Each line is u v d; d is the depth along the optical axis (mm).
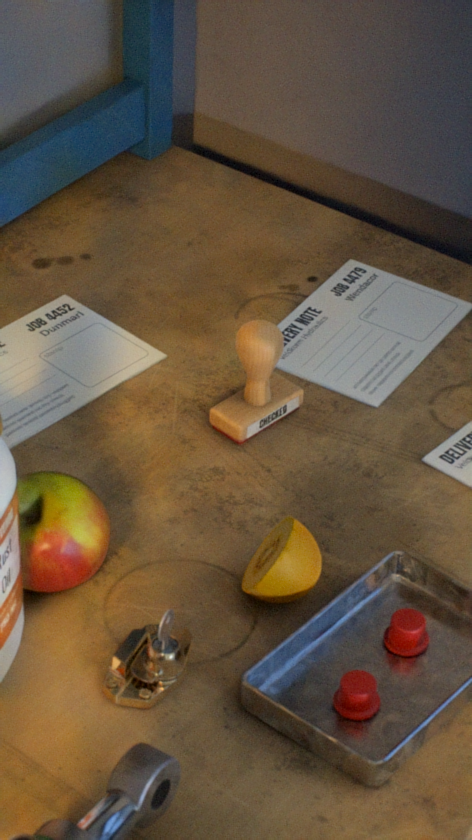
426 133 1532
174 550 1189
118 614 1142
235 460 1260
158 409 1301
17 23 1428
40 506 1129
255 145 1651
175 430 1284
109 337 1362
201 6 1611
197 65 1647
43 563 1113
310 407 1308
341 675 1103
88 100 1498
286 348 1358
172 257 1450
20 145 1439
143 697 1078
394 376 1335
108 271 1433
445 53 1482
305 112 1598
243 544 1195
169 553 1186
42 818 1014
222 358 1350
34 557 1112
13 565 1066
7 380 1318
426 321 1390
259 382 1270
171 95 1551
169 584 1164
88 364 1336
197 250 1459
